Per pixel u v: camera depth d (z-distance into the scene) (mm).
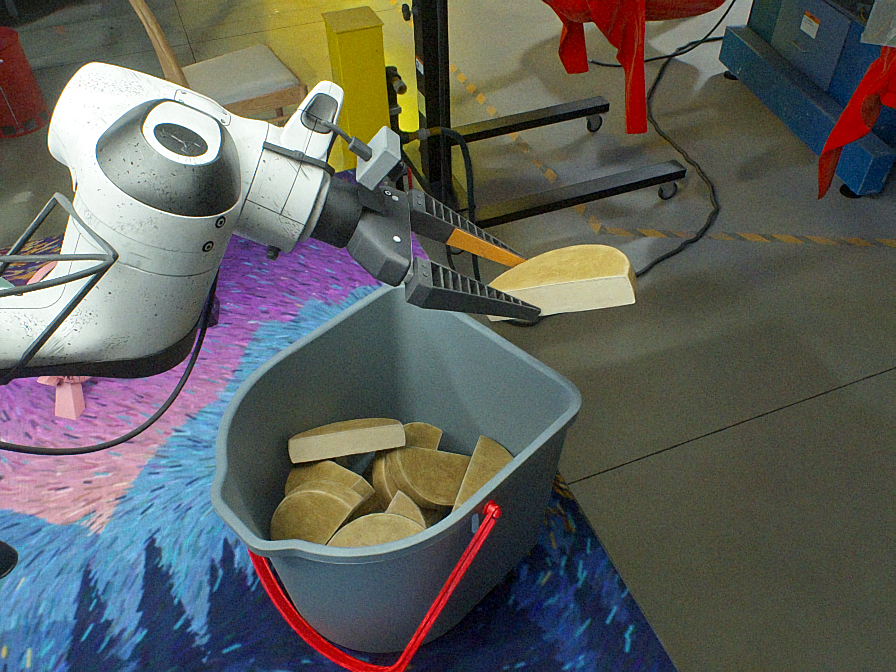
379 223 586
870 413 2172
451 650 862
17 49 3305
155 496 1023
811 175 3069
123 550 965
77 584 932
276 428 878
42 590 928
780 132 3321
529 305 631
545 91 3652
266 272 1364
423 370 990
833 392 2233
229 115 540
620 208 2934
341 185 577
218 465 734
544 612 892
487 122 3144
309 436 890
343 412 967
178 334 508
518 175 3121
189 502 1014
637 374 2303
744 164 3141
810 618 1742
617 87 3665
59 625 895
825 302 2517
